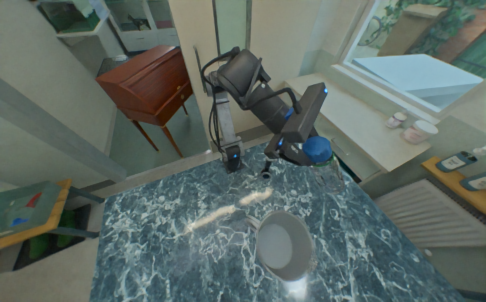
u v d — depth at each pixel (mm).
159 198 610
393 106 1030
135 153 1792
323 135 1156
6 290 1037
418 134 854
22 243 1206
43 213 921
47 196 965
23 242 1193
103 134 1797
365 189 1421
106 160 1373
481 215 789
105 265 473
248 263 486
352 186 668
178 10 750
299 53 1257
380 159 832
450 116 813
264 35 1023
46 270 1108
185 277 461
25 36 1226
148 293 436
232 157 606
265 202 612
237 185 655
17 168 1031
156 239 521
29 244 1202
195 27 829
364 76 1208
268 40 1061
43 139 962
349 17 1111
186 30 822
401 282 468
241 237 532
